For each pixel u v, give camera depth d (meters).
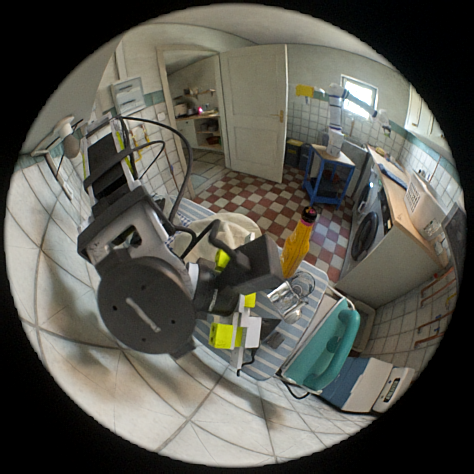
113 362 0.095
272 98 1.171
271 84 1.021
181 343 0.069
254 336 0.160
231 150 2.088
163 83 0.760
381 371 0.219
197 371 0.261
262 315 0.340
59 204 0.209
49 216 0.138
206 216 0.556
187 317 0.072
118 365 0.098
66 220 0.228
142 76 0.562
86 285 0.183
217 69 1.074
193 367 0.271
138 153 1.039
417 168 0.592
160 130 1.121
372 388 0.177
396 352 0.302
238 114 1.556
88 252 0.083
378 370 0.232
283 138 1.533
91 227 0.081
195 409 0.108
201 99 2.555
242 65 0.915
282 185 2.071
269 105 1.266
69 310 0.090
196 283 0.151
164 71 0.658
